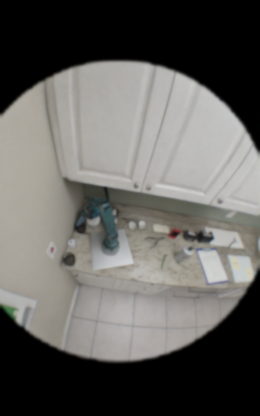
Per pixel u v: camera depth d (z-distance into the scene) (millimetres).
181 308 1565
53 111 468
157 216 1314
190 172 581
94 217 1066
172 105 397
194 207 1184
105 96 404
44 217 620
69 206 930
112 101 414
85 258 987
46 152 536
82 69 338
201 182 611
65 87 385
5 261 392
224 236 1265
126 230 1189
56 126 514
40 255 628
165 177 621
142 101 407
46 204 620
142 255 1053
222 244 1199
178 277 965
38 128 446
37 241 586
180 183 634
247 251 1169
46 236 667
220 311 1529
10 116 302
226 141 449
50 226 696
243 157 477
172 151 528
